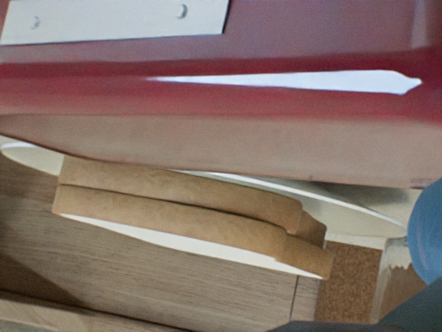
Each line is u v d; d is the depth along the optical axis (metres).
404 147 0.155
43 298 1.400
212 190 0.430
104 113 0.185
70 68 0.184
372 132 0.149
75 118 0.195
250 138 0.175
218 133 0.177
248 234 0.424
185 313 1.339
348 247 1.264
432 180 0.181
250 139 0.176
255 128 0.166
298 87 0.148
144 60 0.170
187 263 1.350
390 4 0.138
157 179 0.437
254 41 0.154
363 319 1.250
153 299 1.354
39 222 1.422
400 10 0.136
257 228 0.425
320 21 0.146
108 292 1.374
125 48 0.174
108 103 0.180
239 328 1.315
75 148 0.239
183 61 0.164
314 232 0.497
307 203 0.521
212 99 0.161
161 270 1.358
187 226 0.427
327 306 1.265
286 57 0.149
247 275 1.324
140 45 0.172
